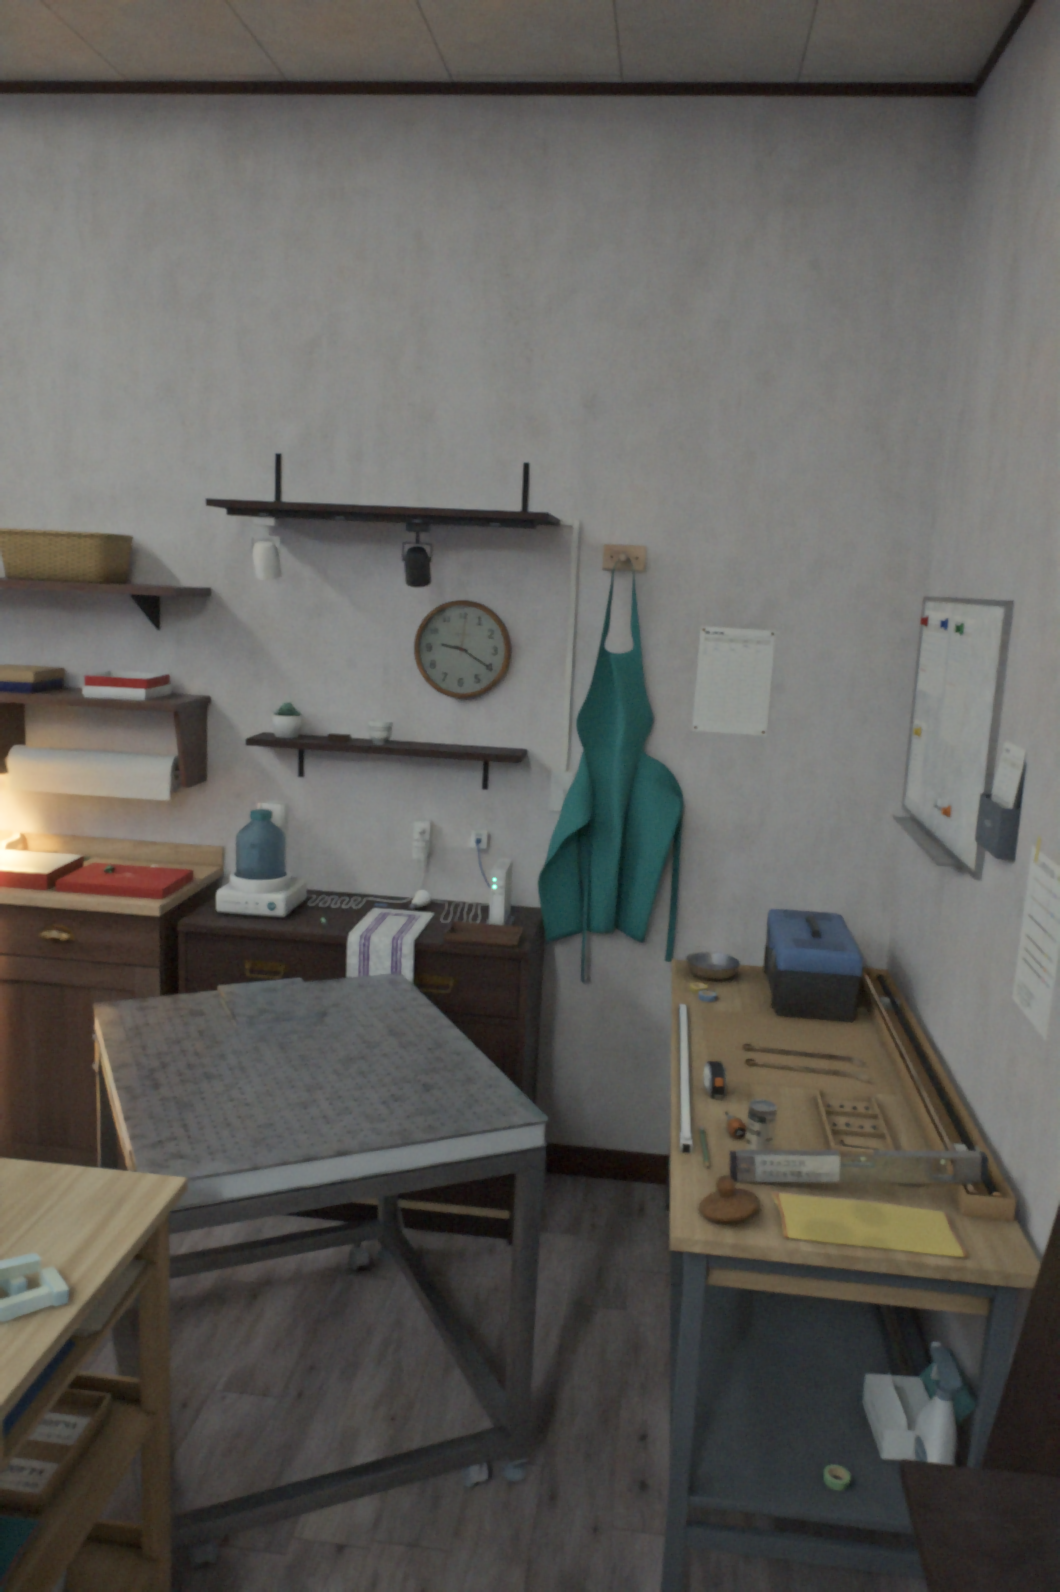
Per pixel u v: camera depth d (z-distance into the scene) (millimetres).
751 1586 2205
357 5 2798
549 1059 3653
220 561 3512
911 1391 2306
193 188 3342
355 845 3611
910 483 3249
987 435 2725
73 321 3444
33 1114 3402
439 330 3328
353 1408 2624
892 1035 2856
